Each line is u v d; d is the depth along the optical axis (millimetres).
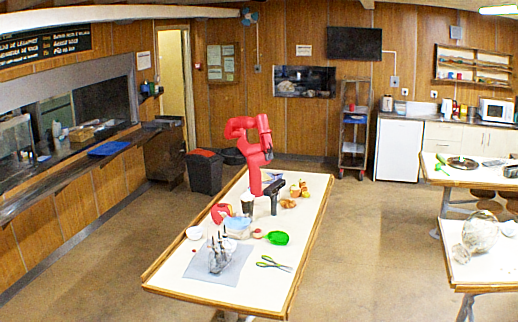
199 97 5982
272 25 5309
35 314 2510
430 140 4637
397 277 3065
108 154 3690
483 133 4350
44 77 3041
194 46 5734
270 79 5575
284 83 5878
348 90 5307
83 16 2371
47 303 2674
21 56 2682
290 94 5692
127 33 4175
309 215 2613
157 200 4615
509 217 3836
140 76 4552
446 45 4526
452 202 3585
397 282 2999
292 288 1877
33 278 2960
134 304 2799
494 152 4411
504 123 4369
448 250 2101
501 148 4364
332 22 5063
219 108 5947
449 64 4762
